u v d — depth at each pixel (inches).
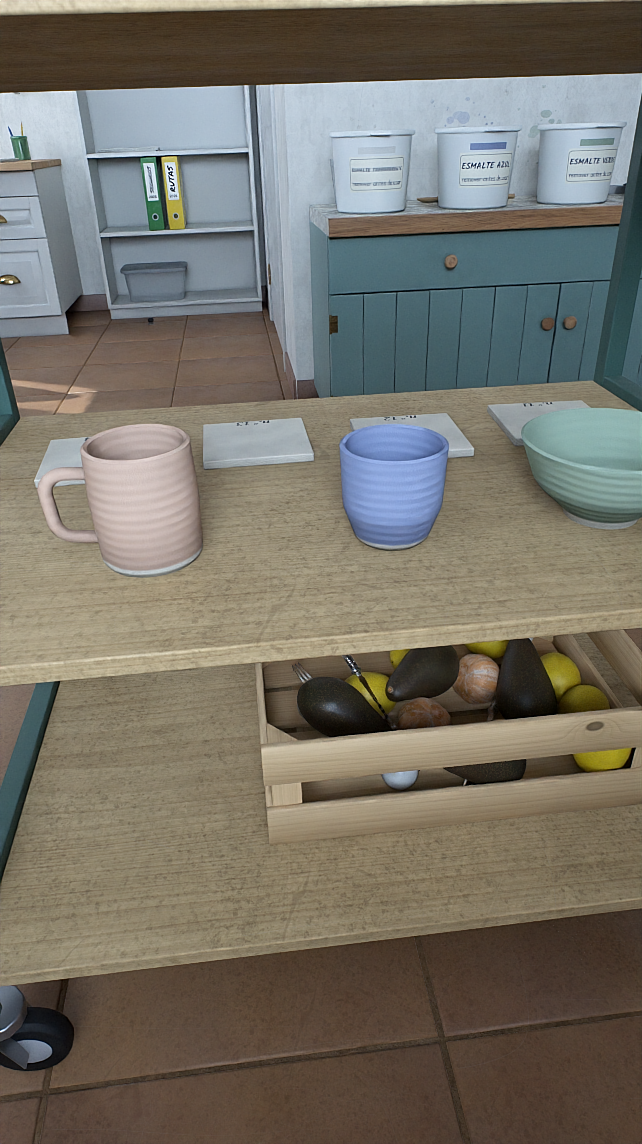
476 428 31.30
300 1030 29.96
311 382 98.16
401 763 26.83
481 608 19.51
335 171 75.21
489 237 74.30
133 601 20.34
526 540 22.65
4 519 25.08
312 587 20.68
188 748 33.02
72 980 32.04
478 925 25.68
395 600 19.98
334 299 75.75
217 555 22.45
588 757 28.99
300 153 84.69
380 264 74.49
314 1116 27.31
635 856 27.42
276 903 26.20
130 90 140.61
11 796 30.28
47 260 132.40
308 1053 29.27
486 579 20.76
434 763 27.02
